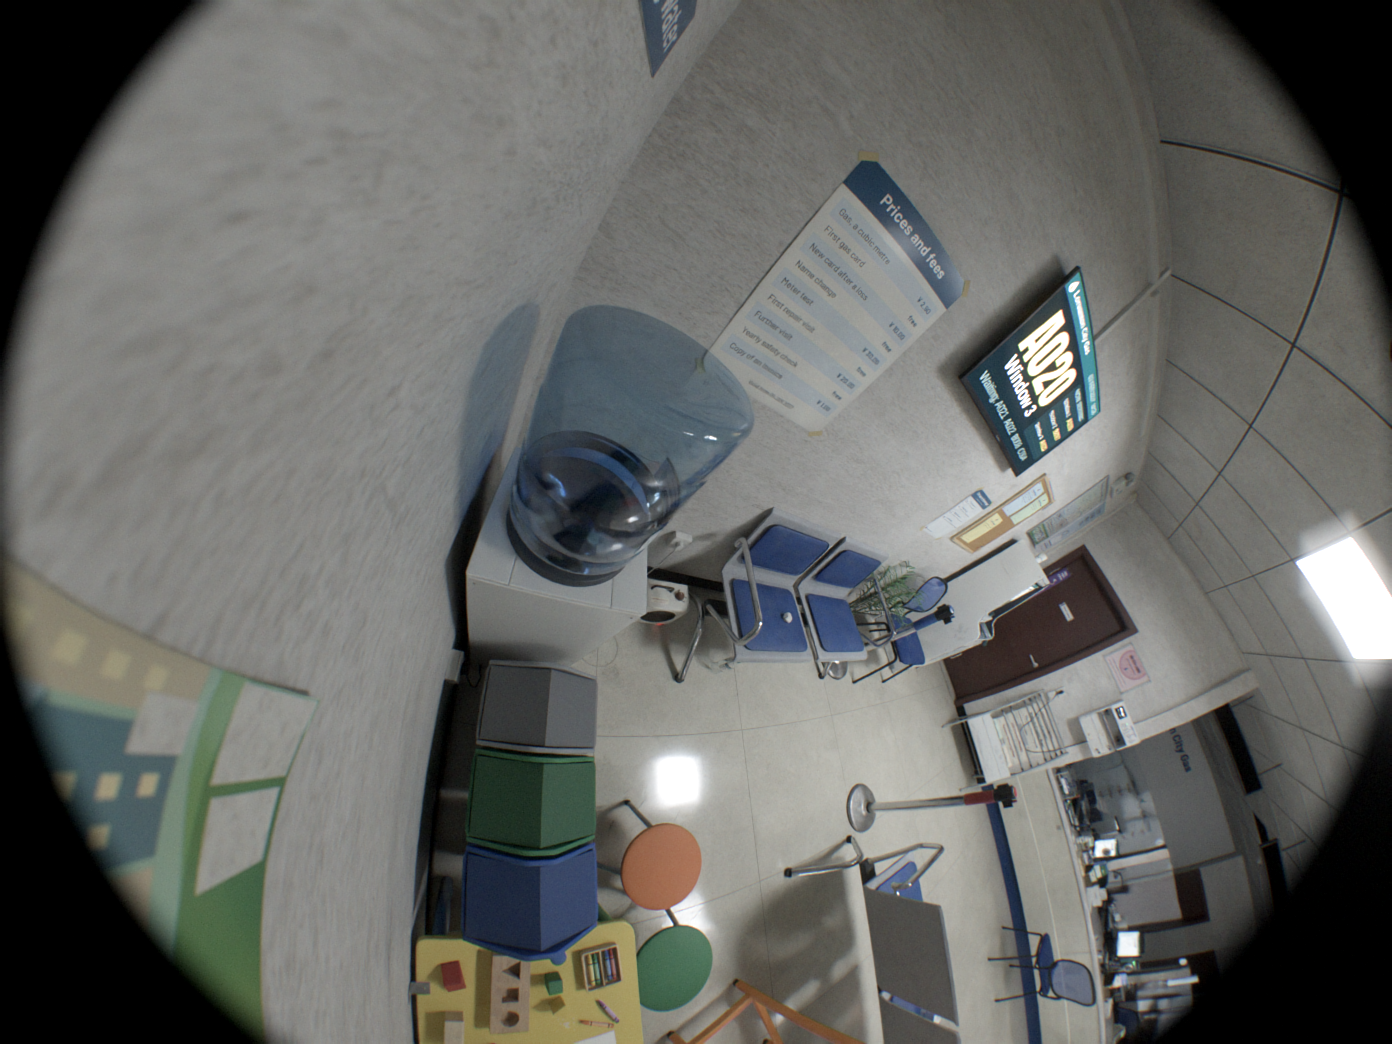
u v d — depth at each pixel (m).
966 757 2.378
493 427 0.540
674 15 0.155
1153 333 0.694
